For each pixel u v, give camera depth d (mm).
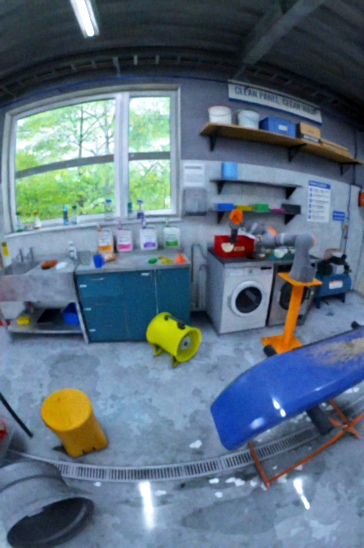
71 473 846
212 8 966
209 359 2077
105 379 1772
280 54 1634
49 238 2354
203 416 1423
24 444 937
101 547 378
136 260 2251
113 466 972
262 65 1959
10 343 2059
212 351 2197
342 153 2153
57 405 1025
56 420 917
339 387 648
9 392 1369
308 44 1276
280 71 2007
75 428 906
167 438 1233
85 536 425
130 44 1586
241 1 823
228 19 1158
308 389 663
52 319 2345
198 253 2744
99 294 2098
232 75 1993
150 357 2110
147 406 1515
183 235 2638
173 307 2279
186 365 2001
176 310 2297
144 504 729
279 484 796
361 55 974
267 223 2761
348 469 715
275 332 2456
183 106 2099
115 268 2018
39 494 403
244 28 1251
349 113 2194
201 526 589
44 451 945
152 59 1789
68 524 459
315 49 1325
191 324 2713
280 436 1162
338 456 850
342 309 2825
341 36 849
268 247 2064
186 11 1067
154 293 2192
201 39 1611
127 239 2375
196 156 2342
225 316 2413
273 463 961
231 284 2291
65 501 589
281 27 934
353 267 3331
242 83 2043
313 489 682
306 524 452
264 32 1183
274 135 2024
